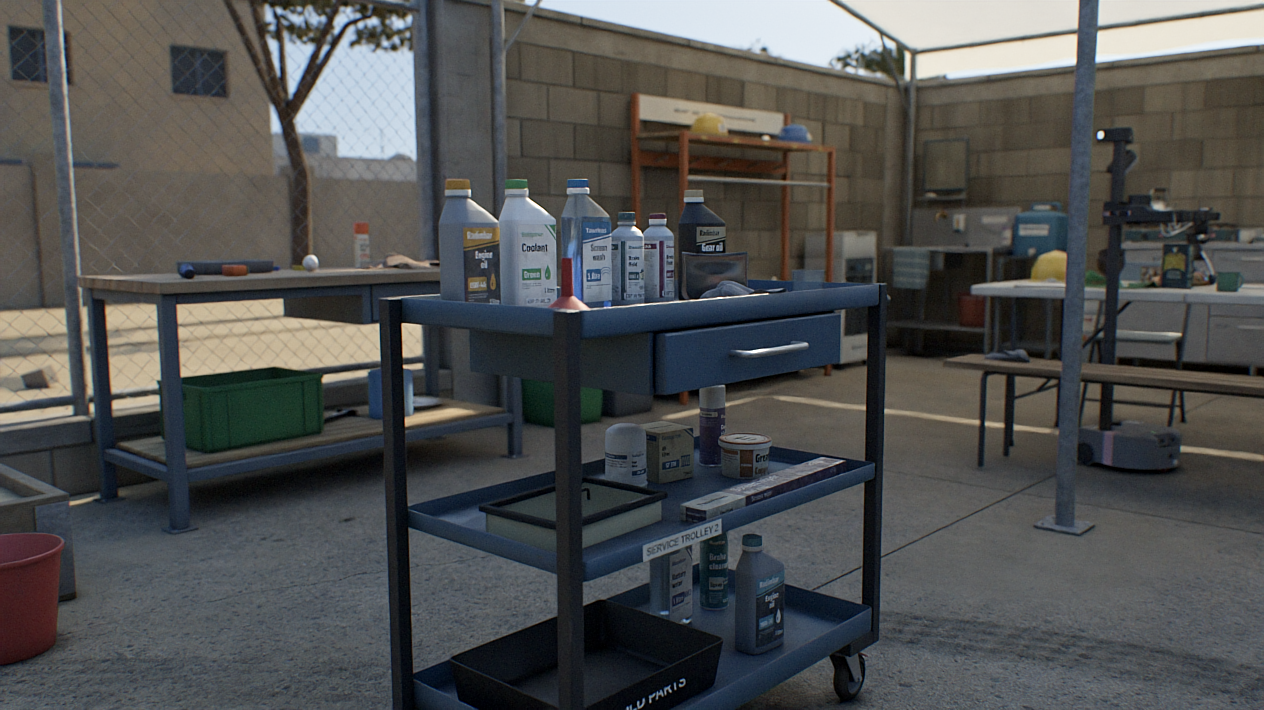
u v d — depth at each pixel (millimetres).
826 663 2419
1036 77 7831
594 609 2103
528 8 5462
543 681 1932
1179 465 4402
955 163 8104
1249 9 6760
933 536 3408
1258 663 2411
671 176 6457
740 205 7010
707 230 2192
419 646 2532
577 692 1520
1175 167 7249
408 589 1809
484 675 1760
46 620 2505
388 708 2205
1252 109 6906
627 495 1842
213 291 3517
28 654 2473
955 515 3655
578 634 1512
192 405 3747
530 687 1907
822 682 2318
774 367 1812
